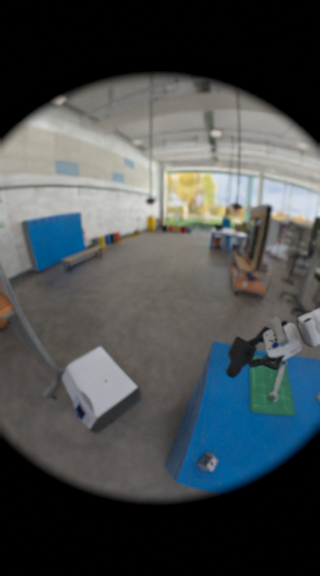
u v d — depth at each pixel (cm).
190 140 675.6
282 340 28.7
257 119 337.3
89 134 441.4
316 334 22.4
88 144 461.2
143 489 53.5
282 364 53.3
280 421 32.7
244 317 238.3
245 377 53.2
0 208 267.9
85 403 93.6
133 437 92.7
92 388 104.3
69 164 428.8
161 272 411.6
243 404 42.7
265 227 237.0
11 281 358.3
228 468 23.7
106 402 94.9
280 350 30.5
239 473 21.5
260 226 235.7
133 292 316.2
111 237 771.6
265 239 235.6
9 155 221.4
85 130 413.8
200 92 231.9
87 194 574.5
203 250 640.6
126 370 157.7
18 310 80.8
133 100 321.2
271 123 328.1
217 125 466.7
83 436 87.1
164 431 98.5
